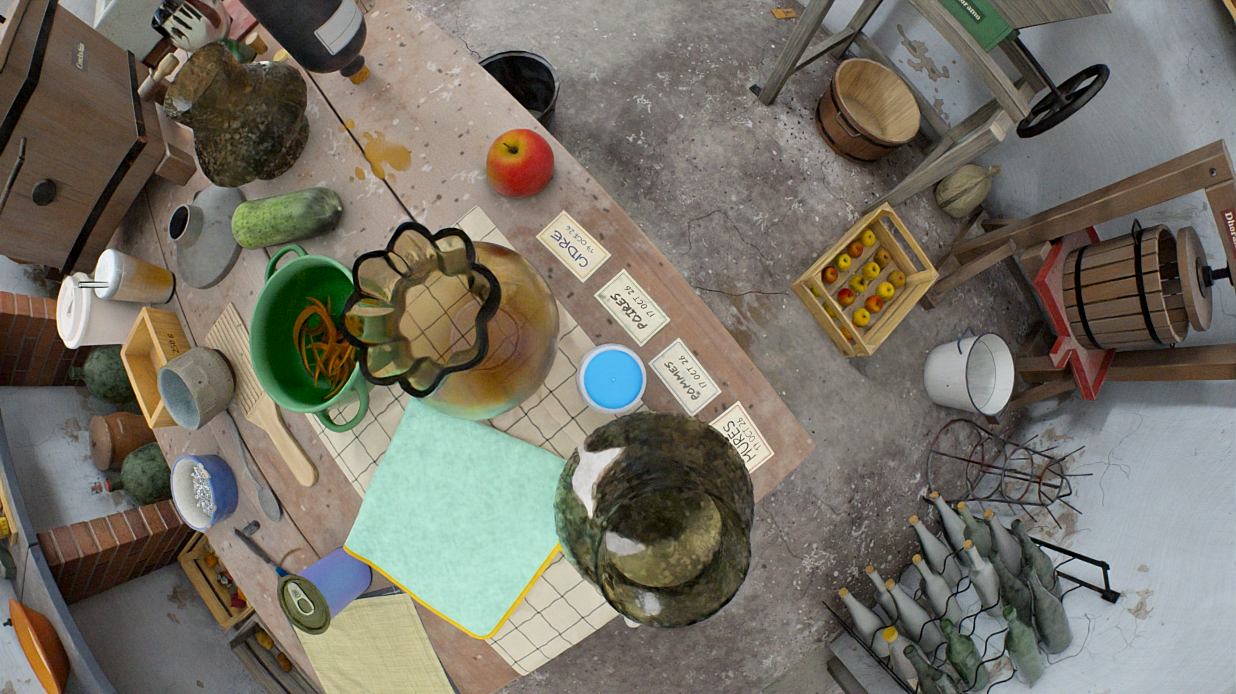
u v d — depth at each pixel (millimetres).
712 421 391
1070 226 710
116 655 629
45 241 238
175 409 330
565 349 395
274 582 383
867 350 1088
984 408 1079
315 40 293
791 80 1292
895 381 1244
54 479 743
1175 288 511
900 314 1116
